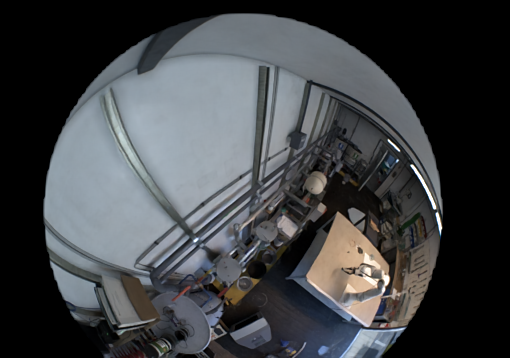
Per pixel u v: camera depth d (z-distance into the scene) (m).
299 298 1.710
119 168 0.244
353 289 1.007
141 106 0.177
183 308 0.778
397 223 1.658
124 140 0.205
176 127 0.324
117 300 0.246
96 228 0.236
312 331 1.291
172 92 0.214
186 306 0.792
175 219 0.610
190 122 0.348
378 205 2.868
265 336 1.119
